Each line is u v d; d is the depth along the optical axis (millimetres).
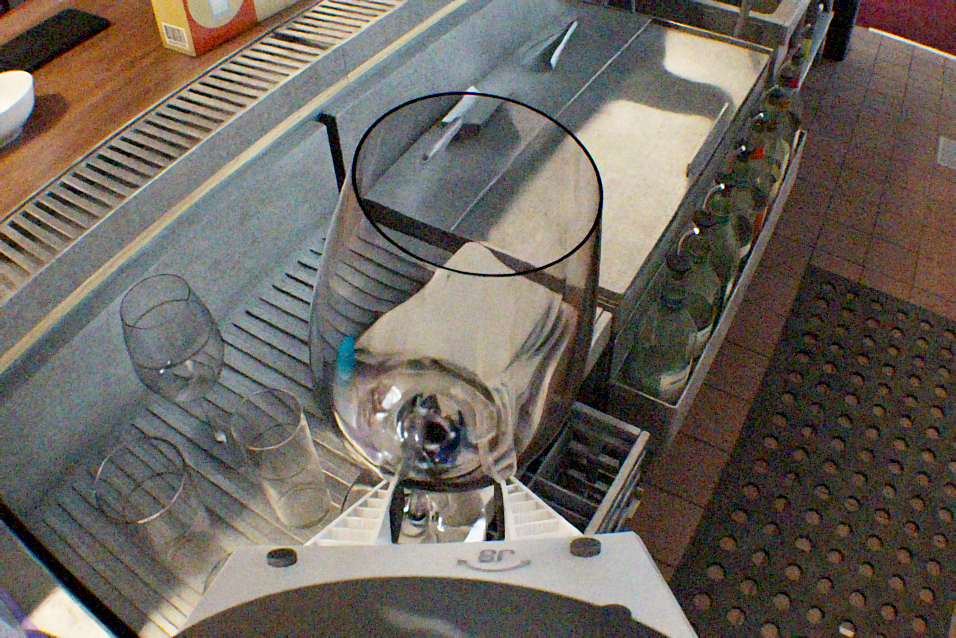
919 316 1884
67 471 788
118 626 986
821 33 2535
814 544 1461
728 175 1001
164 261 828
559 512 973
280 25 851
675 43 1407
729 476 1598
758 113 1115
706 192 1184
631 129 1198
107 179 653
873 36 3079
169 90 753
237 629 72
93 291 783
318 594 76
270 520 743
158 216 660
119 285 797
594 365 1006
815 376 1770
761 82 1362
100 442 818
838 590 1382
